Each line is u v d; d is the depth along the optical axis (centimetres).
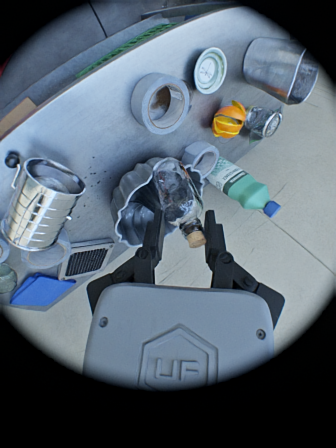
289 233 50.7
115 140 36.4
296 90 42.5
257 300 8.9
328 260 42.6
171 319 8.6
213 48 32.8
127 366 7.1
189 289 9.8
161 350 7.6
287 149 67.0
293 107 78.6
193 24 29.9
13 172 28.6
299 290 41.7
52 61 80.4
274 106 62.1
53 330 55.4
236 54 39.3
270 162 66.4
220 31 33.5
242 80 45.6
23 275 43.2
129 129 36.6
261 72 38.6
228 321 8.3
